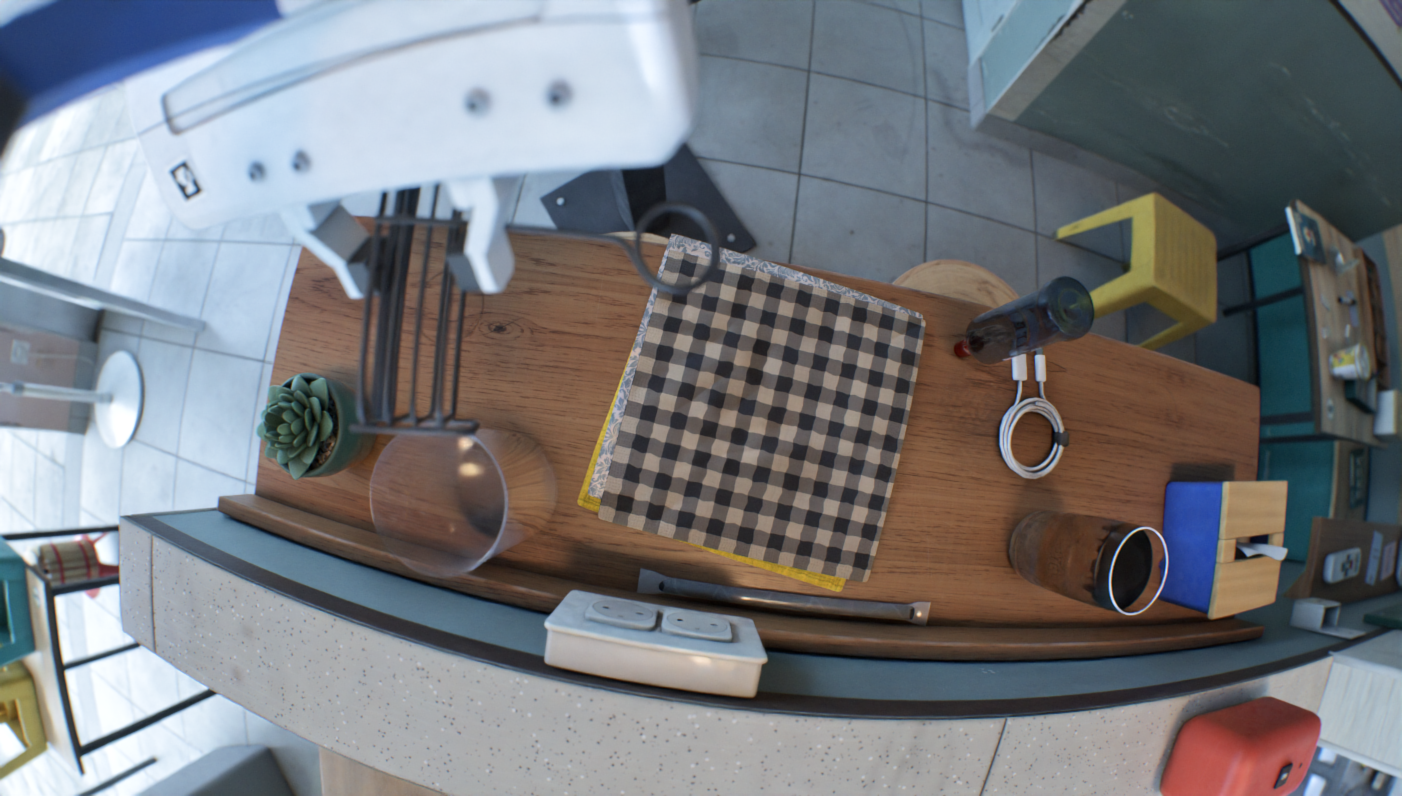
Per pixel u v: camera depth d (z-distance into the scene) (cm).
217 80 10.7
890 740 26.1
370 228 44.8
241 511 37.3
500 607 36.5
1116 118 120.6
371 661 26.6
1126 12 82.6
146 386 144.8
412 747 26.1
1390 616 27.0
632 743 26.3
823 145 150.7
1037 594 41.3
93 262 150.6
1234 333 145.2
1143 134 121.6
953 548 41.8
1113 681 30.6
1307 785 59.1
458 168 12.9
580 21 9.9
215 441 142.8
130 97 10.3
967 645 36.2
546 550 42.0
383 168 12.9
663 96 10.9
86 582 84.5
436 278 44.2
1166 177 135.7
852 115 151.8
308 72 10.9
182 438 142.9
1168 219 102.5
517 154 12.5
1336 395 70.7
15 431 143.2
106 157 156.4
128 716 130.9
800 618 40.3
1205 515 35.8
